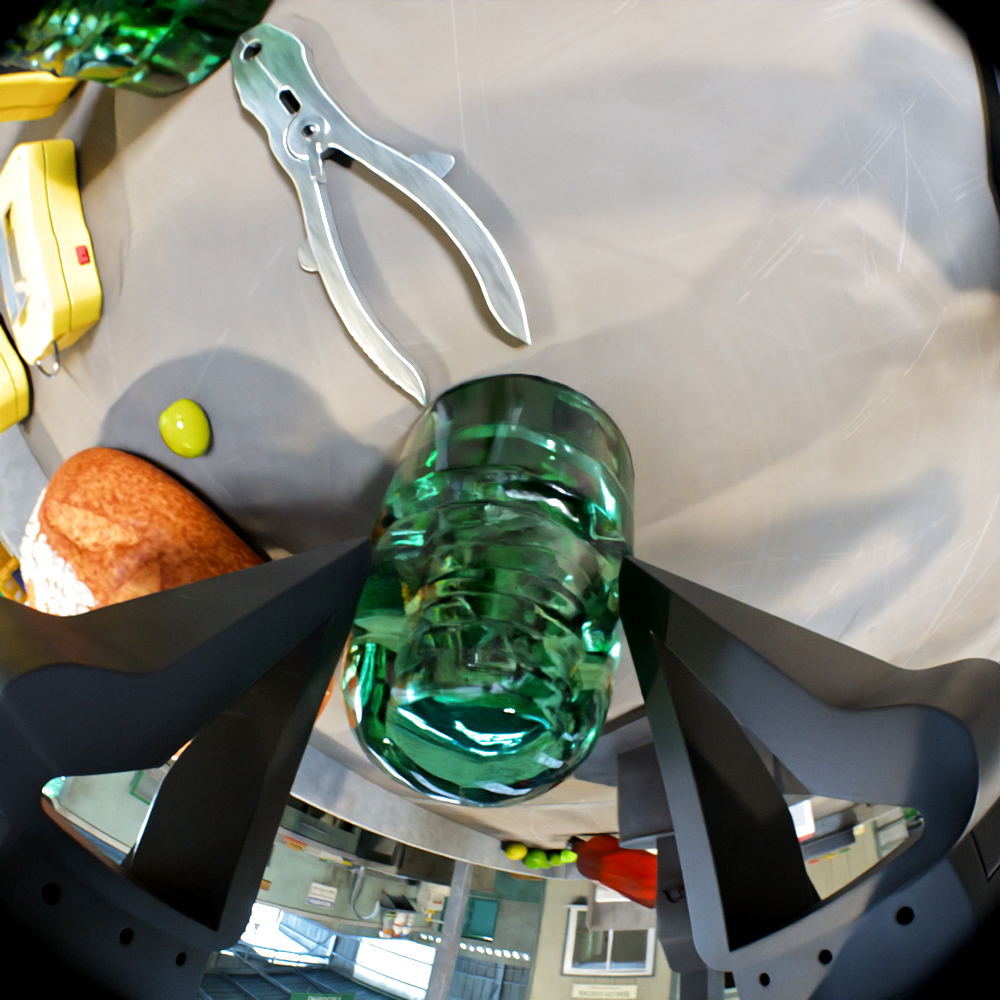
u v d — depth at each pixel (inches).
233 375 5.45
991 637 6.36
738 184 3.08
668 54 2.29
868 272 3.12
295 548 7.48
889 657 7.23
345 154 3.51
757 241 3.41
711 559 6.12
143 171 3.40
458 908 20.01
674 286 3.97
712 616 1.98
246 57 2.40
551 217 3.78
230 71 2.59
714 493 5.42
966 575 5.24
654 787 8.41
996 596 5.35
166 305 4.82
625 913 28.18
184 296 4.72
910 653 7.08
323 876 56.96
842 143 2.26
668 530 5.92
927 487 4.46
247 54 2.38
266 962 135.96
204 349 5.24
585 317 4.39
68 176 2.89
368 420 5.61
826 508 5.18
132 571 4.76
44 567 4.06
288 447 6.09
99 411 6.34
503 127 3.21
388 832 17.69
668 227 3.59
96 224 3.85
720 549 5.97
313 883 53.80
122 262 4.34
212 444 6.32
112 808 29.78
